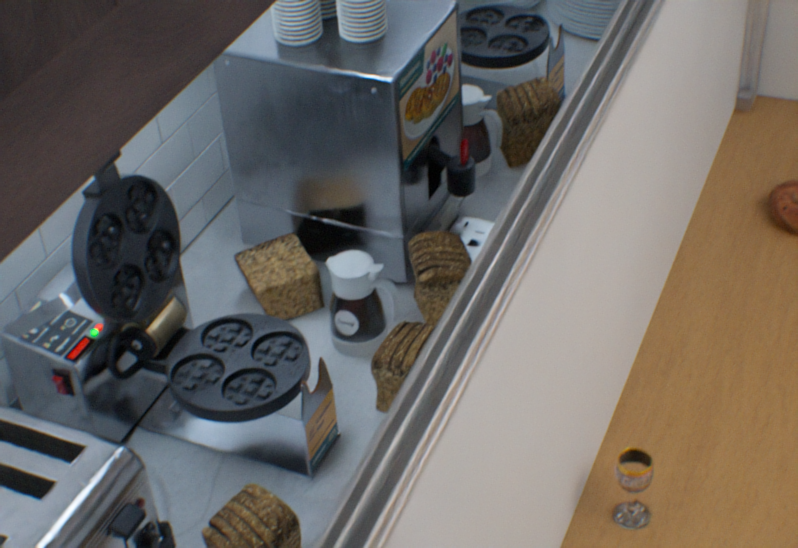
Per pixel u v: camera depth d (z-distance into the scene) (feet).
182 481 6.211
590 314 5.266
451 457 3.821
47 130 4.079
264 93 6.747
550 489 5.205
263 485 6.162
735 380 6.331
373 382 6.639
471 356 3.446
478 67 8.079
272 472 6.220
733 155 7.730
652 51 5.398
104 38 4.238
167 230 6.118
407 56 6.522
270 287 6.832
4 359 6.284
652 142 5.789
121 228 5.858
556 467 5.230
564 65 8.339
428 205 7.162
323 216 7.093
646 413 6.201
